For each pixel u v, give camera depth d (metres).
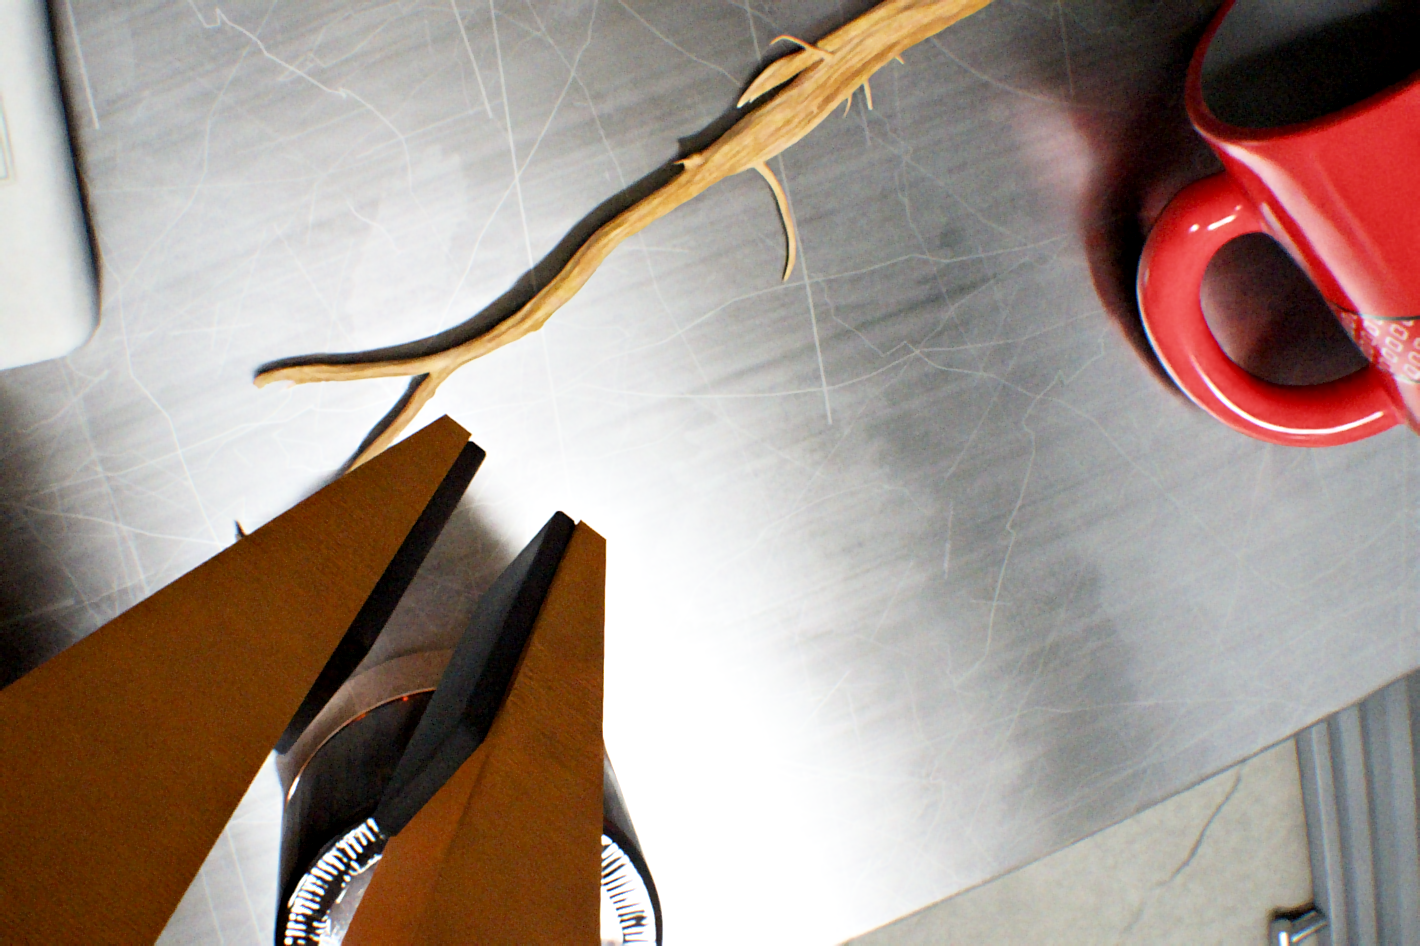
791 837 0.279
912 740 0.278
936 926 1.268
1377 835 1.209
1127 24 0.246
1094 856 1.280
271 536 0.090
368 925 0.084
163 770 0.069
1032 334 0.259
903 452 0.261
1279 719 0.295
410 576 0.099
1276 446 0.276
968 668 0.276
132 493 0.237
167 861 0.065
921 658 0.273
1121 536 0.274
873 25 0.233
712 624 0.263
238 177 0.226
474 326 0.240
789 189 0.244
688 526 0.257
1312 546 0.284
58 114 0.208
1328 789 1.268
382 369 0.236
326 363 0.236
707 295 0.246
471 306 0.239
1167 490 0.274
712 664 0.266
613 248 0.237
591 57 0.232
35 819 0.061
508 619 0.103
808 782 0.276
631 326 0.245
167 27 0.217
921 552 0.267
